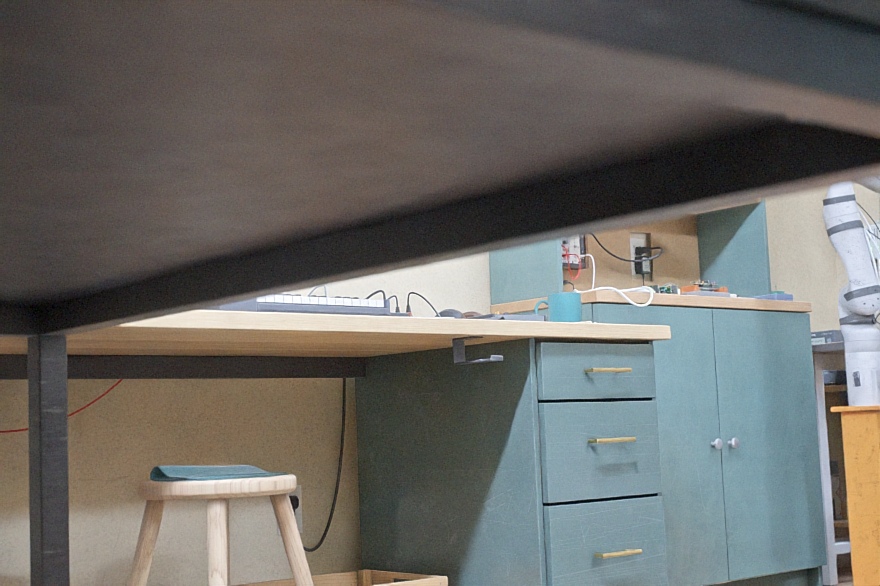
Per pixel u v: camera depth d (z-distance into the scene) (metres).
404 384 3.151
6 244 1.399
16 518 2.773
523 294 3.596
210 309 2.388
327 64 0.778
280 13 0.543
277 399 3.222
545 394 2.834
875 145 0.930
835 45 0.727
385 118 0.916
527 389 2.841
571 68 0.644
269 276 1.516
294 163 1.052
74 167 1.032
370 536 3.227
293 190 1.165
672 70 0.656
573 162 1.094
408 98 0.864
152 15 0.677
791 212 4.699
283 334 2.477
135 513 2.949
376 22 0.560
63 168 1.034
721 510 3.632
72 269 1.613
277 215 1.290
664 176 1.075
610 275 4.016
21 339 2.347
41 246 1.422
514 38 0.591
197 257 1.555
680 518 3.518
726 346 3.722
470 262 3.679
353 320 2.495
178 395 3.049
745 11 0.678
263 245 1.482
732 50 0.668
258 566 3.139
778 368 3.869
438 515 3.043
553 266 3.515
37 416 1.987
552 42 0.600
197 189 1.142
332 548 3.281
